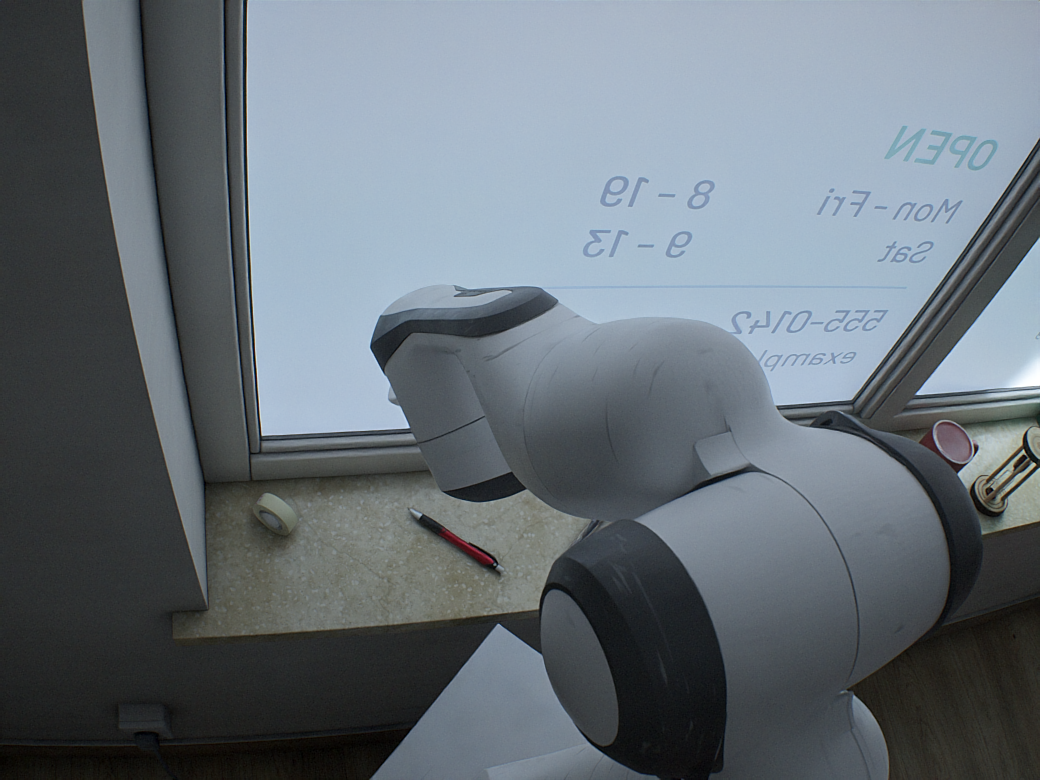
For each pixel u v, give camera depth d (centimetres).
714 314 103.3
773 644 31.3
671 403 38.6
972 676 191.2
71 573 84.4
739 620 31.2
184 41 58.3
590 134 77.3
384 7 62.8
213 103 63.4
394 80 68.5
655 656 30.2
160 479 73.0
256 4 60.0
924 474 36.4
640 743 31.2
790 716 33.1
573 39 68.6
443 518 110.9
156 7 55.4
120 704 122.5
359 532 107.4
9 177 44.5
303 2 60.8
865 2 69.4
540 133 76.2
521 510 113.8
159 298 71.2
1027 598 196.1
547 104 73.7
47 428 64.0
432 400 68.9
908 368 118.7
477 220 83.5
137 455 69.4
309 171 74.3
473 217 83.0
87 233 49.5
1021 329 122.3
